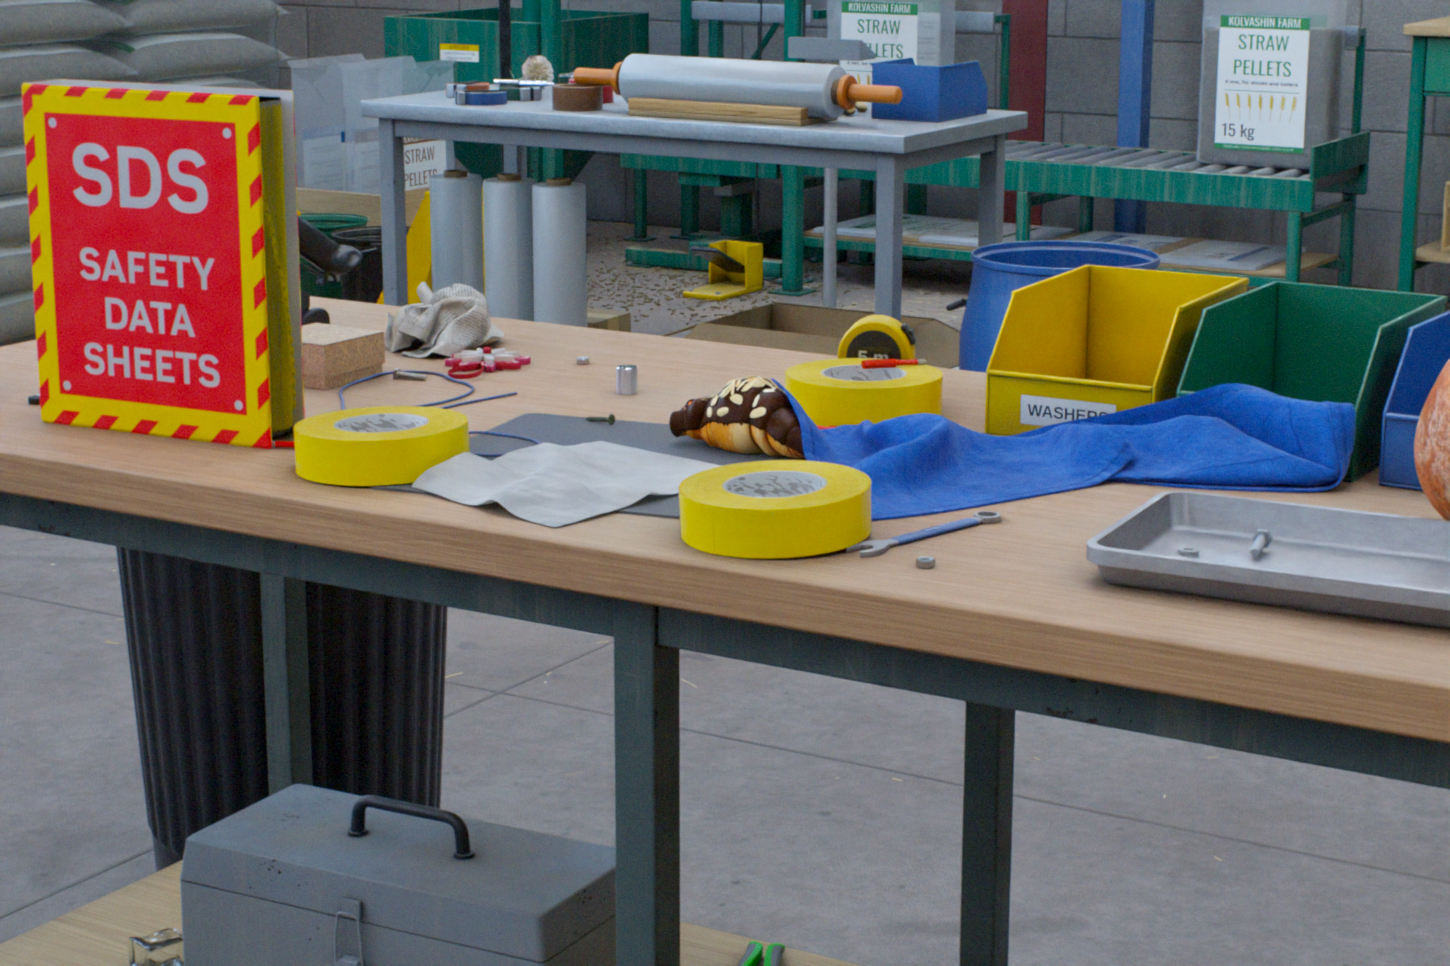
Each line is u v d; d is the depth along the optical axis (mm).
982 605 1862
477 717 4272
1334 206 7872
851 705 4336
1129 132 8458
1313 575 1829
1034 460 2277
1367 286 8433
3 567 5149
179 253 2332
